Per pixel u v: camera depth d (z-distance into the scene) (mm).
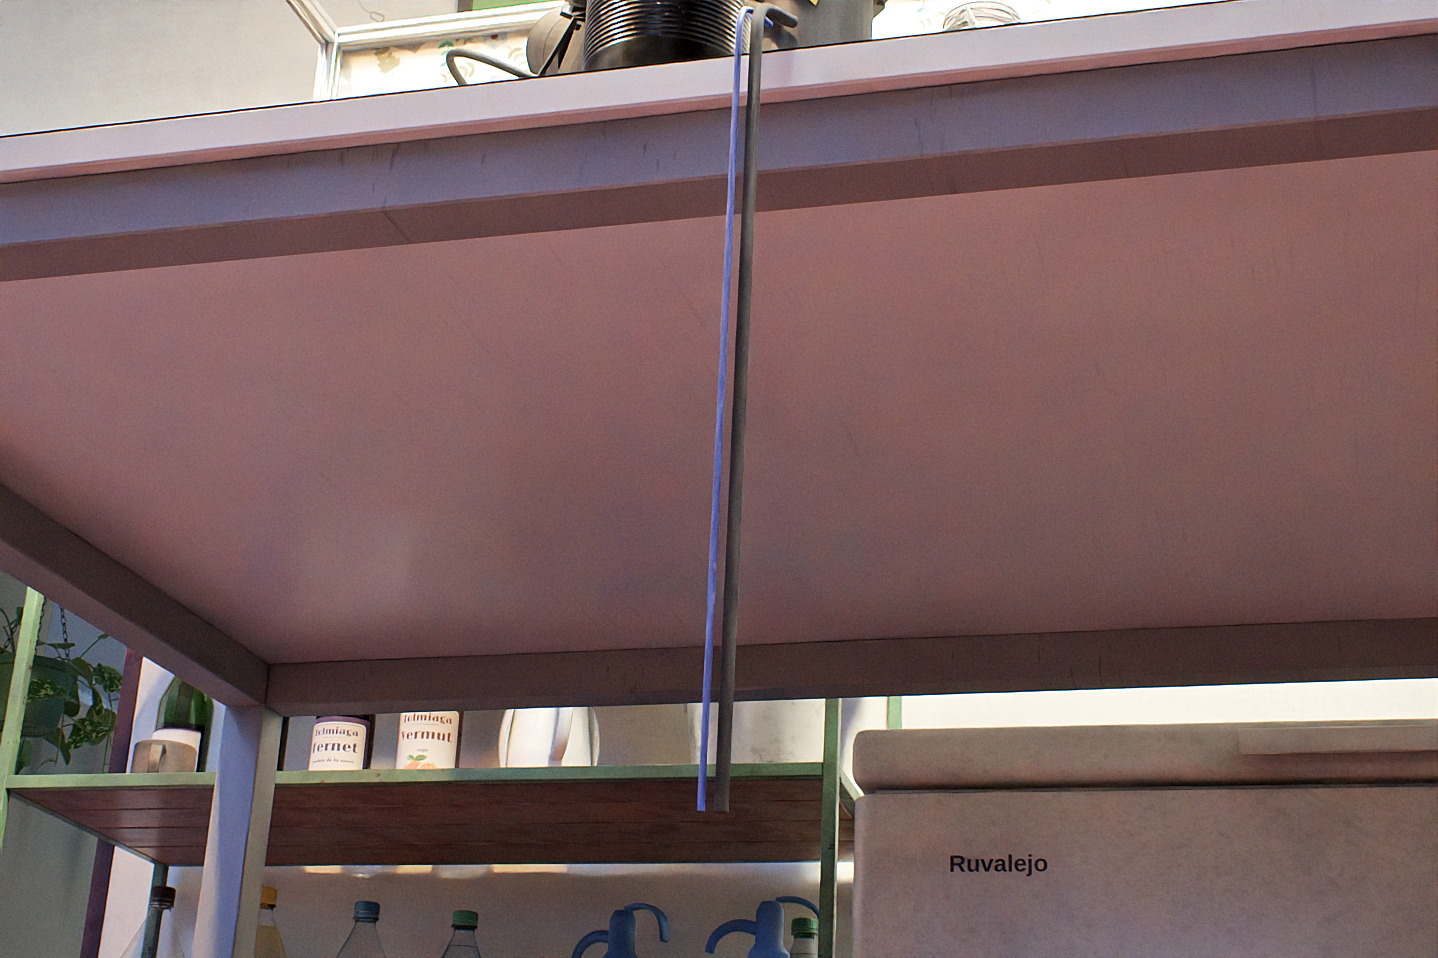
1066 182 1123
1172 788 2061
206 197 1216
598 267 1323
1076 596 1830
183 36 3600
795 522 1701
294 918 2976
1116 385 1445
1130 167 1107
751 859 2810
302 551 1812
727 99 1142
